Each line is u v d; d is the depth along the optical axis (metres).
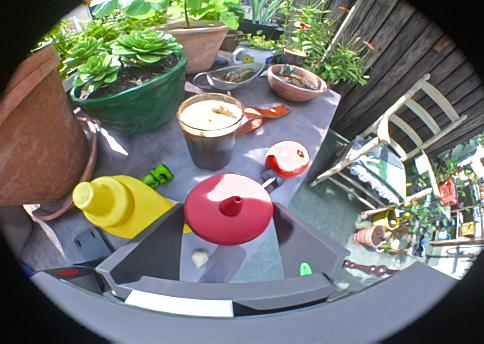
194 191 0.086
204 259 0.189
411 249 0.665
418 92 0.575
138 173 0.252
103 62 0.140
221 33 0.277
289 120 0.362
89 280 0.075
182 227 0.089
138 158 0.264
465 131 0.448
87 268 0.097
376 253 0.941
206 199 0.084
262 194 0.091
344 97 1.026
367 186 1.182
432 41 0.237
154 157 0.271
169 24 0.277
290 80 0.367
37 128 0.084
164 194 0.244
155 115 0.259
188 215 0.079
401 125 0.761
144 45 0.157
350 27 0.487
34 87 0.054
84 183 0.061
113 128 0.241
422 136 0.797
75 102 0.149
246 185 0.092
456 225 0.831
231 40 0.491
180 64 0.211
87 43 0.115
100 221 0.069
